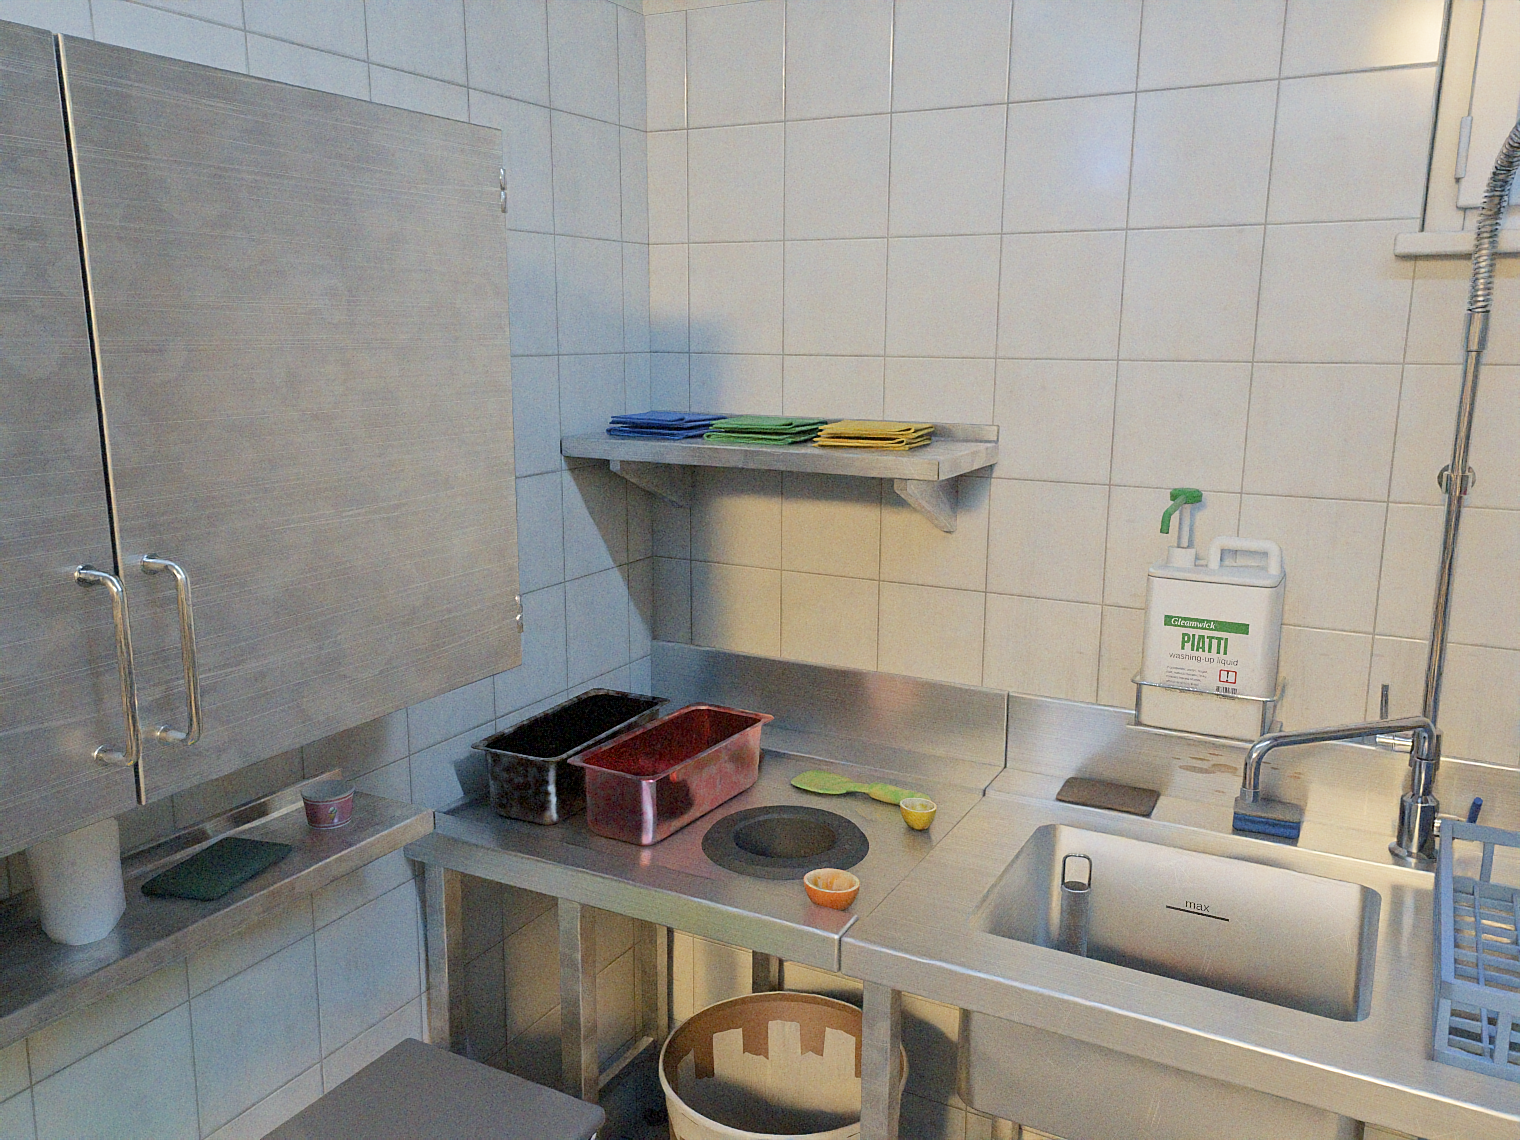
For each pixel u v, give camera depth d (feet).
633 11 7.352
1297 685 6.373
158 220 3.597
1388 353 5.926
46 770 3.465
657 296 7.751
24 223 3.271
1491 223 5.454
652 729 6.786
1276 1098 4.835
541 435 6.967
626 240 7.506
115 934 4.482
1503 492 5.808
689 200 7.529
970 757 7.245
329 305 4.164
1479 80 5.764
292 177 3.988
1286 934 6.020
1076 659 6.891
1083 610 6.824
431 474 4.663
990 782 6.938
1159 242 6.314
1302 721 6.393
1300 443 6.169
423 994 6.568
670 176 7.561
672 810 6.215
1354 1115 4.319
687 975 8.581
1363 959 5.855
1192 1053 4.549
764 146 7.237
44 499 3.383
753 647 7.868
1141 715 6.356
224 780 5.318
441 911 6.409
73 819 3.550
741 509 7.734
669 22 7.387
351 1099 5.754
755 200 7.323
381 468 4.438
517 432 6.781
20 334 3.287
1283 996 6.080
